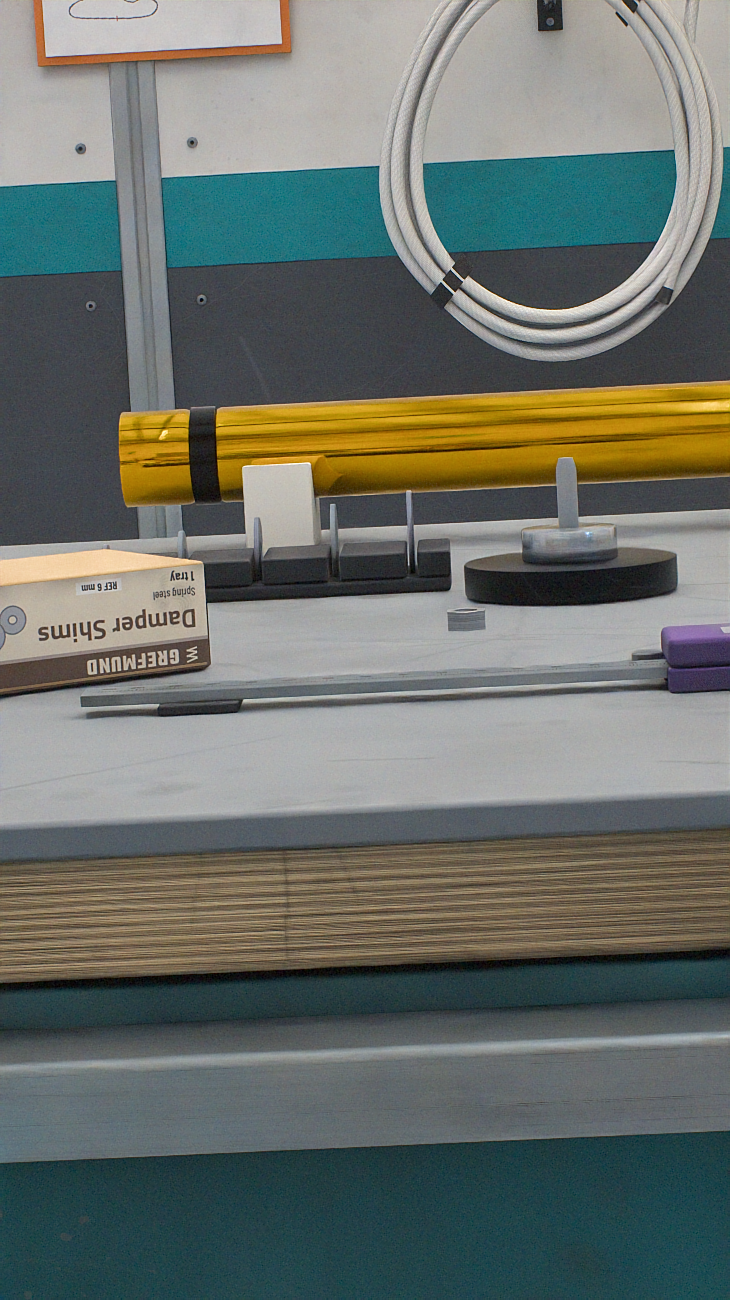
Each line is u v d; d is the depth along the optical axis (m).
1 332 2.784
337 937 0.752
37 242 2.773
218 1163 0.770
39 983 0.771
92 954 0.754
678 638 0.899
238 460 1.367
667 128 2.746
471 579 1.148
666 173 2.751
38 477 2.801
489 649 1.016
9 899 0.752
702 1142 0.766
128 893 0.751
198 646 0.998
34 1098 0.734
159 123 2.756
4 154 2.763
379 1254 0.772
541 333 2.691
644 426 1.361
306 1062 0.731
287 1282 0.774
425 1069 0.731
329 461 1.366
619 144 2.749
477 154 2.753
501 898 0.749
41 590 0.967
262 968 0.753
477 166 2.754
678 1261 0.770
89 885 0.751
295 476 1.353
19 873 0.751
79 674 0.977
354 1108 0.732
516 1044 0.730
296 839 0.748
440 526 1.456
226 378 2.785
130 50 2.738
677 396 1.366
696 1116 0.731
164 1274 0.774
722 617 1.066
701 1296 0.772
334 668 0.991
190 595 0.995
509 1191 0.769
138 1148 0.735
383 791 0.766
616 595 1.124
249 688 0.910
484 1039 0.734
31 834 0.749
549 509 2.793
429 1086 0.731
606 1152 0.767
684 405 1.363
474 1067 0.730
